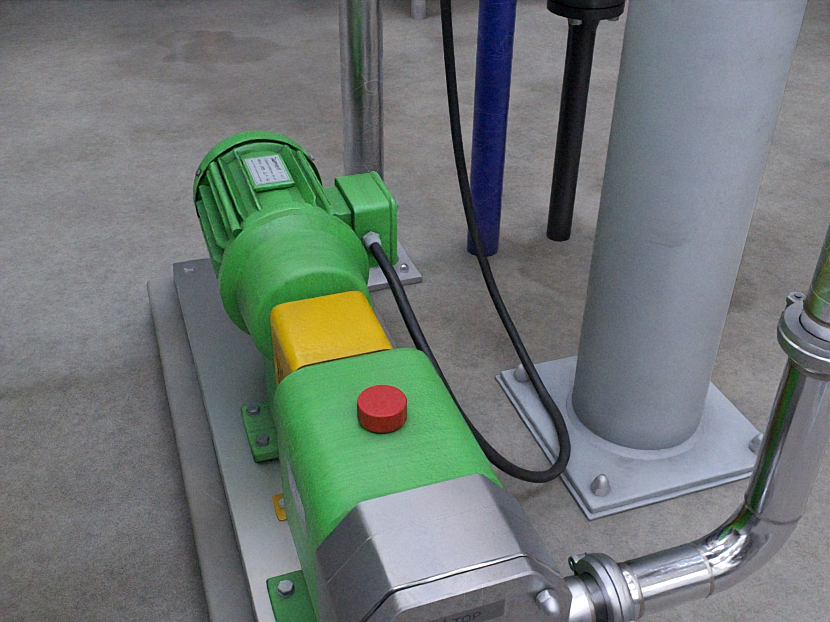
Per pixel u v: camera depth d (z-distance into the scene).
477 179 1.423
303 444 0.678
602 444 1.110
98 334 1.312
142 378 1.232
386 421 0.666
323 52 2.289
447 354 1.283
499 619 0.576
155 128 1.900
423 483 0.633
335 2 2.633
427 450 0.659
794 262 1.494
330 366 0.738
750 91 0.840
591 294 1.048
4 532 1.011
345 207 1.023
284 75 2.157
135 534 1.011
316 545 0.648
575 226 1.584
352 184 1.051
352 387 0.716
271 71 2.177
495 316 1.360
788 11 0.809
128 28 2.420
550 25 2.484
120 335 1.311
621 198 0.945
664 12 0.823
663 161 0.890
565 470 1.081
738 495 1.069
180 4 2.598
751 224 1.596
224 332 1.168
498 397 1.208
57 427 1.151
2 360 1.261
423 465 0.647
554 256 1.502
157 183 1.698
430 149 1.833
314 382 0.721
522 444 1.135
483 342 1.307
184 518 1.030
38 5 2.571
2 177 1.709
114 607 0.932
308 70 2.185
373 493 0.624
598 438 1.114
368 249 1.021
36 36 2.357
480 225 1.465
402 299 0.945
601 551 0.998
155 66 2.194
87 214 1.599
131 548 0.994
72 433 1.142
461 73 2.181
